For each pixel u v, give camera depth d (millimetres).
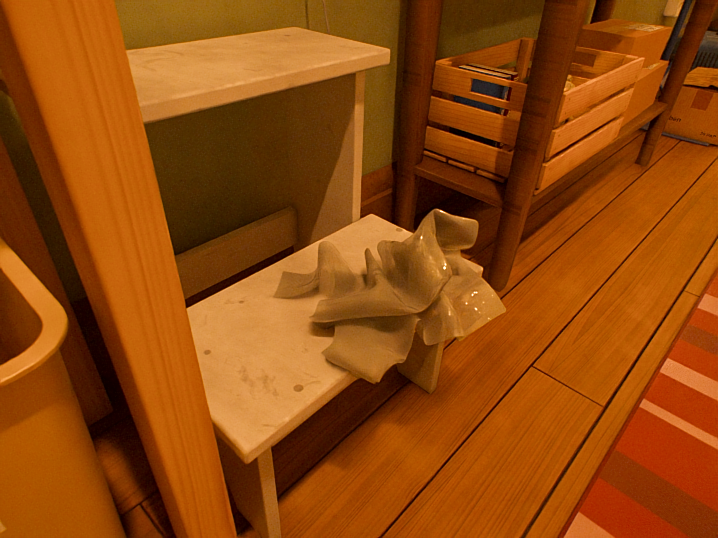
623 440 740
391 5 930
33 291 324
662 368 862
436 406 786
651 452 725
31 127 245
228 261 784
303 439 730
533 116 823
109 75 237
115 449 708
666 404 798
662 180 1509
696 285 1074
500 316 970
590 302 1014
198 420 390
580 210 1338
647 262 1141
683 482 689
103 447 710
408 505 660
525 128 841
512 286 1051
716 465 712
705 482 690
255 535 617
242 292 613
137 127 257
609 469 700
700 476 697
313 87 699
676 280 1088
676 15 2169
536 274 1090
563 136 918
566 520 645
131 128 255
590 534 626
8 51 219
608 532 629
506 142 954
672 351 897
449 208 1326
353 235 730
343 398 793
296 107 743
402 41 995
